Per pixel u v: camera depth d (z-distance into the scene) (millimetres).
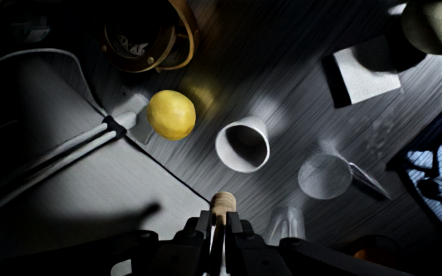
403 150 226
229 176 320
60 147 205
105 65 309
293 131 265
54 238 185
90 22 266
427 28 133
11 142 218
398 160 232
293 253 73
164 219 293
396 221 267
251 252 62
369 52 193
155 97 252
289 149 276
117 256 61
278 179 298
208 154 316
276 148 281
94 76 324
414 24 141
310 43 218
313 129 256
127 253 65
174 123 244
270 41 230
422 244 267
